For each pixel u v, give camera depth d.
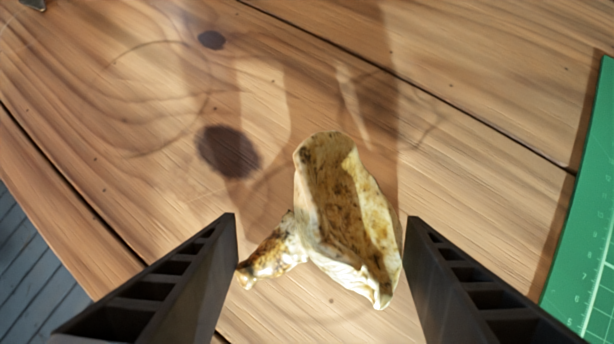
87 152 0.167
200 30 0.196
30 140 0.177
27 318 0.902
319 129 0.161
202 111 0.171
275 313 0.129
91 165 0.164
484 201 0.140
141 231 0.147
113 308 0.068
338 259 0.090
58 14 0.221
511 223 0.135
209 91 0.176
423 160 0.150
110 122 0.174
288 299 0.131
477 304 0.076
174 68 0.185
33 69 0.199
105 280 0.139
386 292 0.111
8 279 0.957
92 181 0.160
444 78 0.168
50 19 0.220
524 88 0.162
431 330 0.088
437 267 0.087
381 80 0.170
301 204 0.100
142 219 0.150
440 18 0.185
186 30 0.198
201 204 0.150
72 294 0.926
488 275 0.080
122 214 0.151
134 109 0.176
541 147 0.148
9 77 0.199
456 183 0.145
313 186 0.096
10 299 0.928
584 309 0.115
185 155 0.161
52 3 0.229
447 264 0.086
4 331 0.887
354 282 0.103
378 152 0.154
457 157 0.150
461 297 0.072
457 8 0.188
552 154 0.146
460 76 0.168
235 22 0.197
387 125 0.159
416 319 0.124
